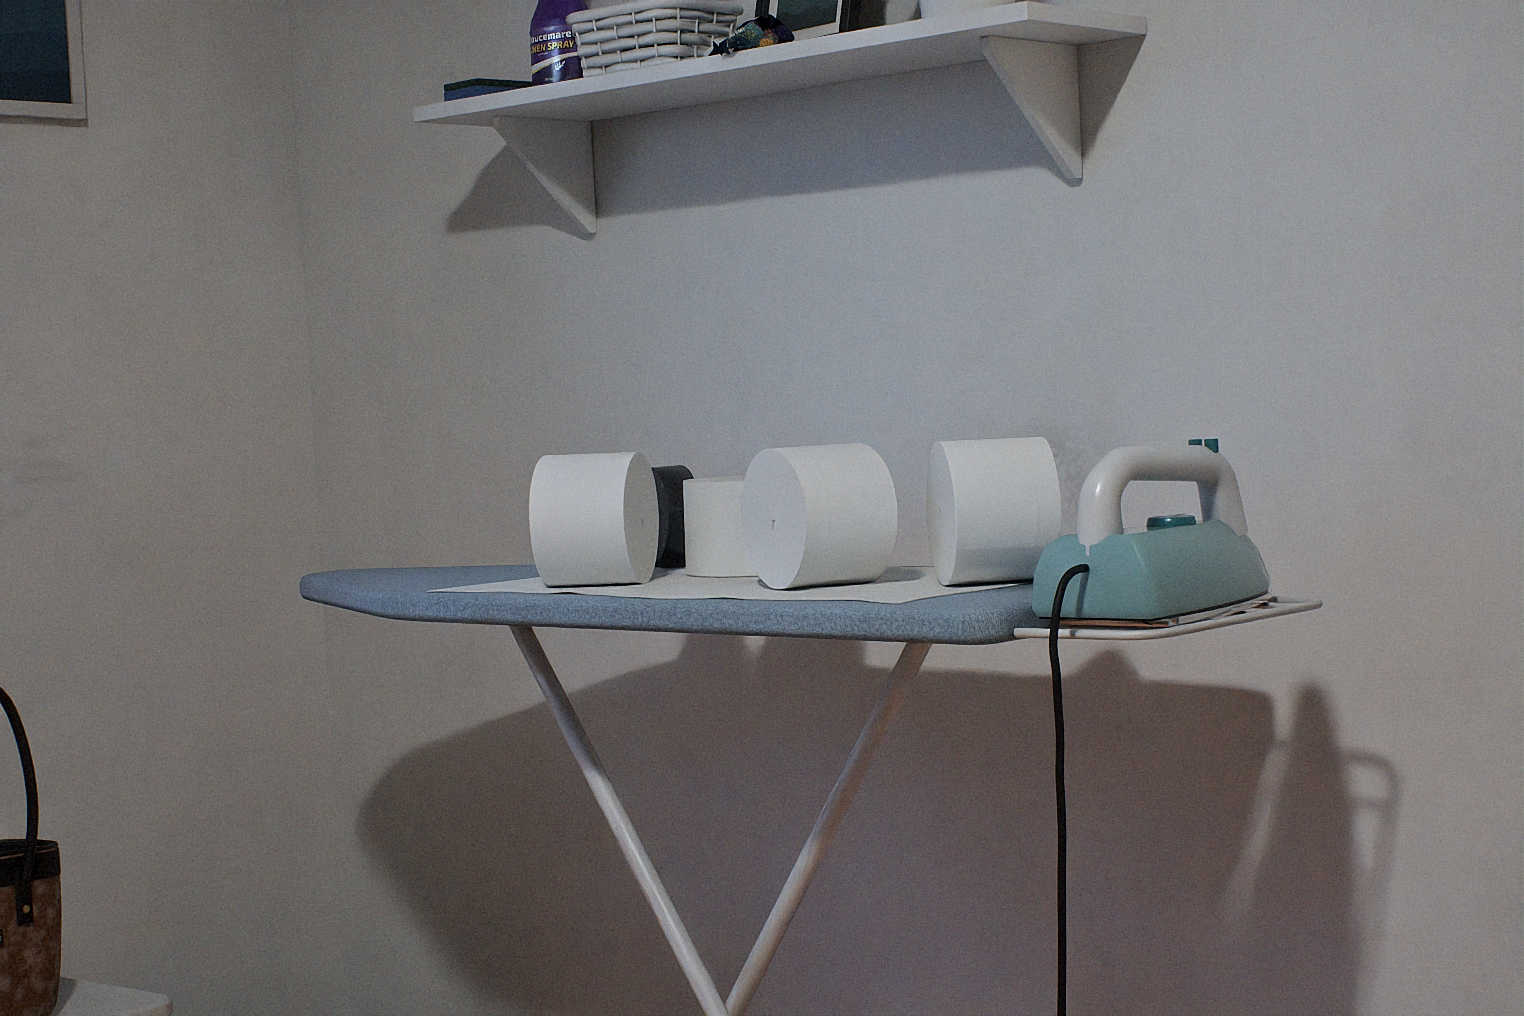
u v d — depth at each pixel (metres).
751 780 2.940
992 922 2.711
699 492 2.524
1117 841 2.593
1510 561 2.279
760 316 2.880
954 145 2.674
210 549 3.332
